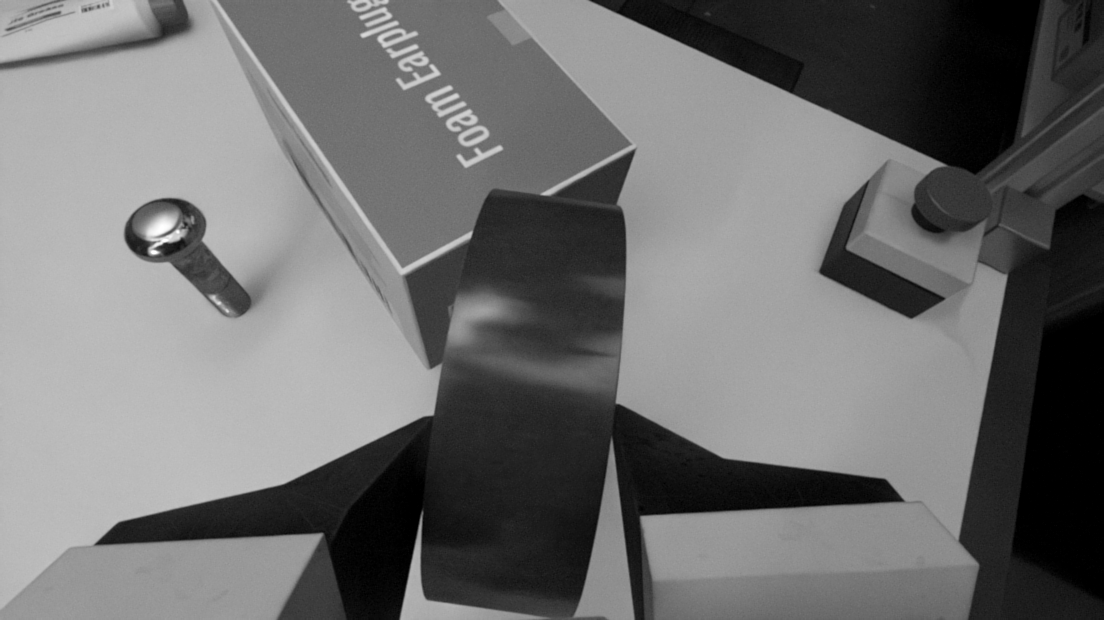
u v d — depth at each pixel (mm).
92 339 320
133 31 399
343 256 358
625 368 345
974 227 350
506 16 292
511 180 248
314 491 96
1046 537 1047
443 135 255
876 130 1727
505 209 140
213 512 90
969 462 341
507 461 114
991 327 384
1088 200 1215
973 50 1938
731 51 1801
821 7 1956
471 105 264
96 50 410
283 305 340
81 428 300
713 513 76
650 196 403
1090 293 1112
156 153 377
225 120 394
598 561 297
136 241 252
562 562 120
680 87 452
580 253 129
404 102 261
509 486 114
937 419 351
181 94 400
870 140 448
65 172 364
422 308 258
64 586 74
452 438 113
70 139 375
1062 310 1172
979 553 321
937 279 342
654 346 353
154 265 343
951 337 377
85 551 80
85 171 366
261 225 362
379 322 342
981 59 1921
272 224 363
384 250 228
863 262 360
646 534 74
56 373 310
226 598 70
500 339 117
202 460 299
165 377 315
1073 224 1241
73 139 376
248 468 299
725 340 360
